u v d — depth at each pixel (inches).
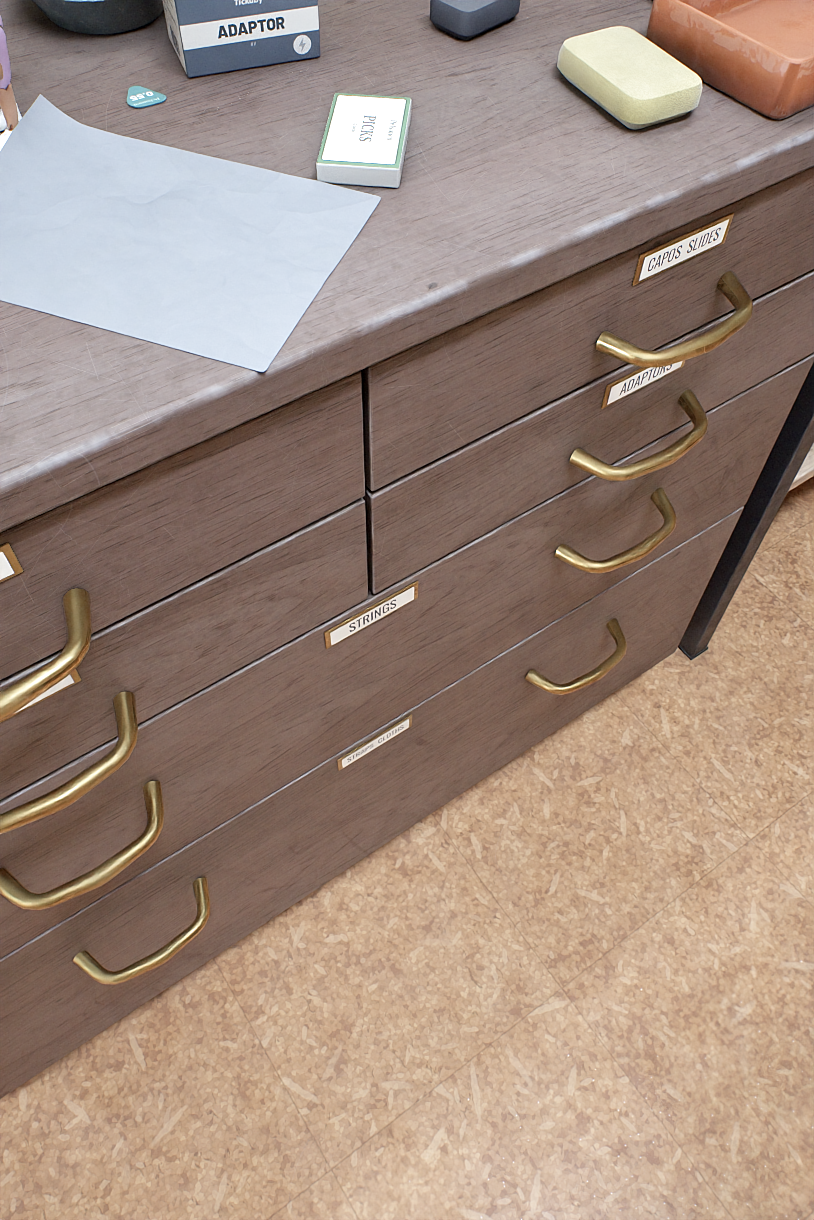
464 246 18.93
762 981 41.81
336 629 25.27
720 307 25.43
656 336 24.52
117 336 17.17
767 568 55.09
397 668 29.33
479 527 26.09
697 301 24.50
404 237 19.06
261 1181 37.12
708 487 34.12
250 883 34.80
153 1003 40.81
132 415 16.01
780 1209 36.91
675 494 32.75
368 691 29.25
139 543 18.42
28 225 19.00
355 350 17.74
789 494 58.45
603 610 36.66
